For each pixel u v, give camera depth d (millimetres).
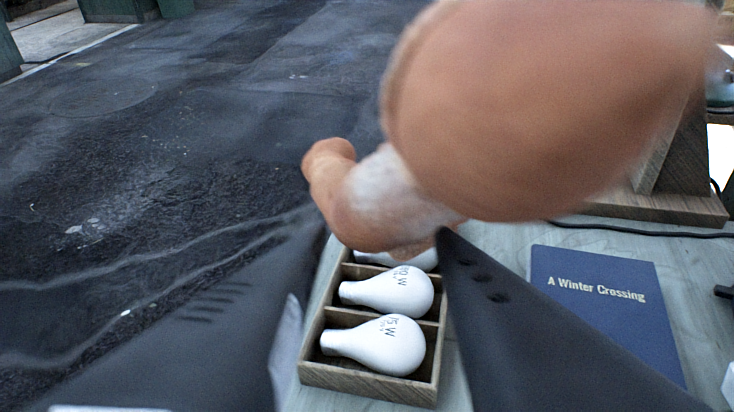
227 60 3616
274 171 2233
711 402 418
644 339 441
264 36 4103
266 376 84
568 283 504
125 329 1487
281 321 100
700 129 578
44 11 5457
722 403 417
